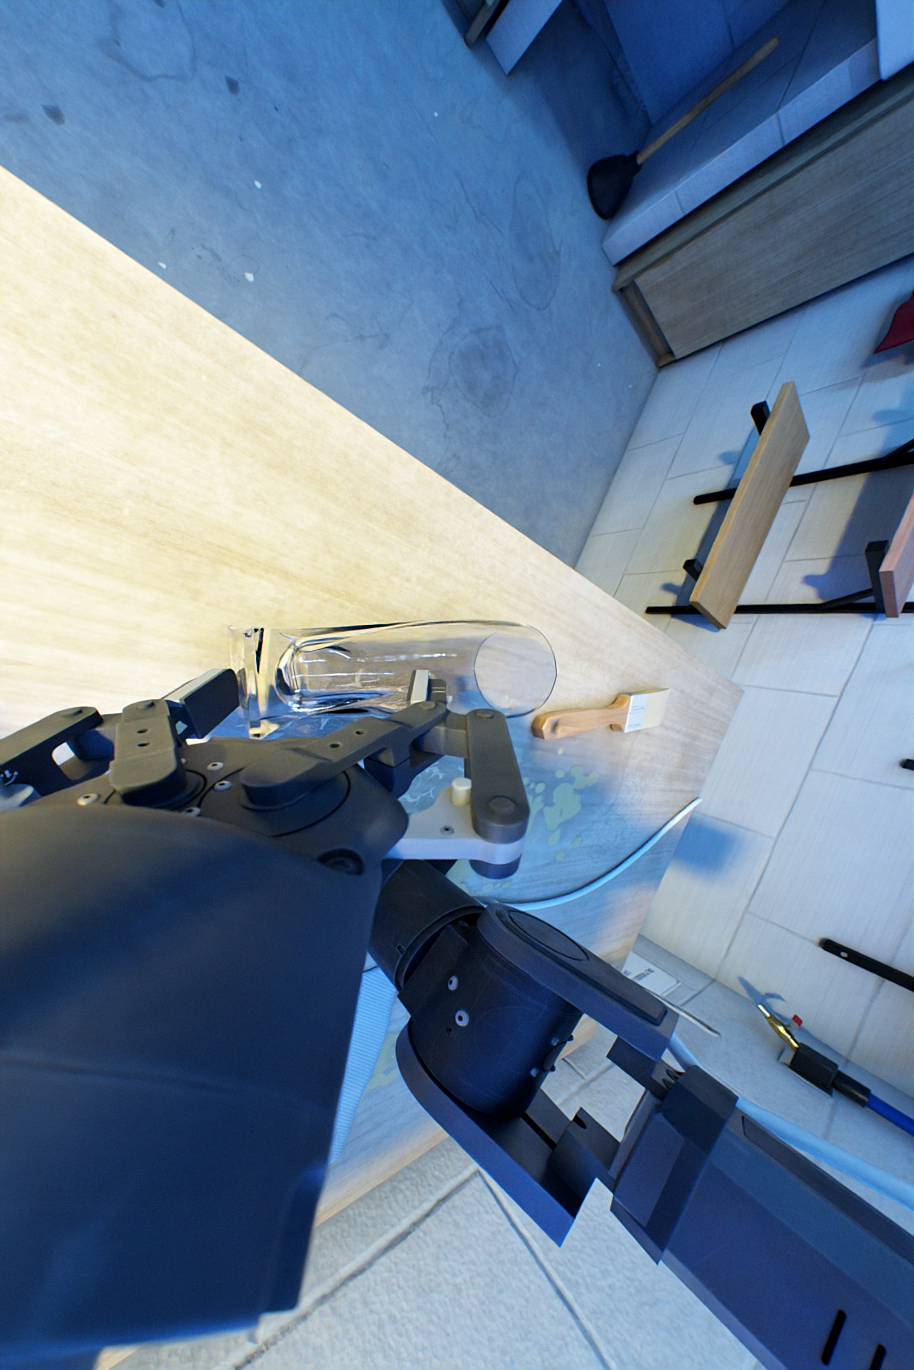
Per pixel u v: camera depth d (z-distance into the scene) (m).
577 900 0.486
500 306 1.134
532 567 0.296
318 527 0.202
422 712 0.131
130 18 0.640
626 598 1.410
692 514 1.328
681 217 1.164
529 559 0.292
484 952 0.179
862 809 0.862
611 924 0.570
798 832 0.922
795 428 1.002
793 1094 0.656
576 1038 0.609
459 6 0.890
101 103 0.645
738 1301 0.109
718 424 1.356
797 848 0.915
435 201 0.966
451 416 1.135
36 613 0.151
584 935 0.525
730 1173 0.121
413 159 0.917
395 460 0.215
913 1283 0.103
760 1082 0.664
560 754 0.382
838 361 1.151
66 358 0.139
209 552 0.178
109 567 0.160
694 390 1.461
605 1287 0.371
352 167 0.855
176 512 0.167
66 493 0.147
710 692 0.559
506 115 1.009
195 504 0.170
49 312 0.134
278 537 0.192
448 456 1.162
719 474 1.302
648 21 1.093
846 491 1.047
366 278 0.924
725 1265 0.113
